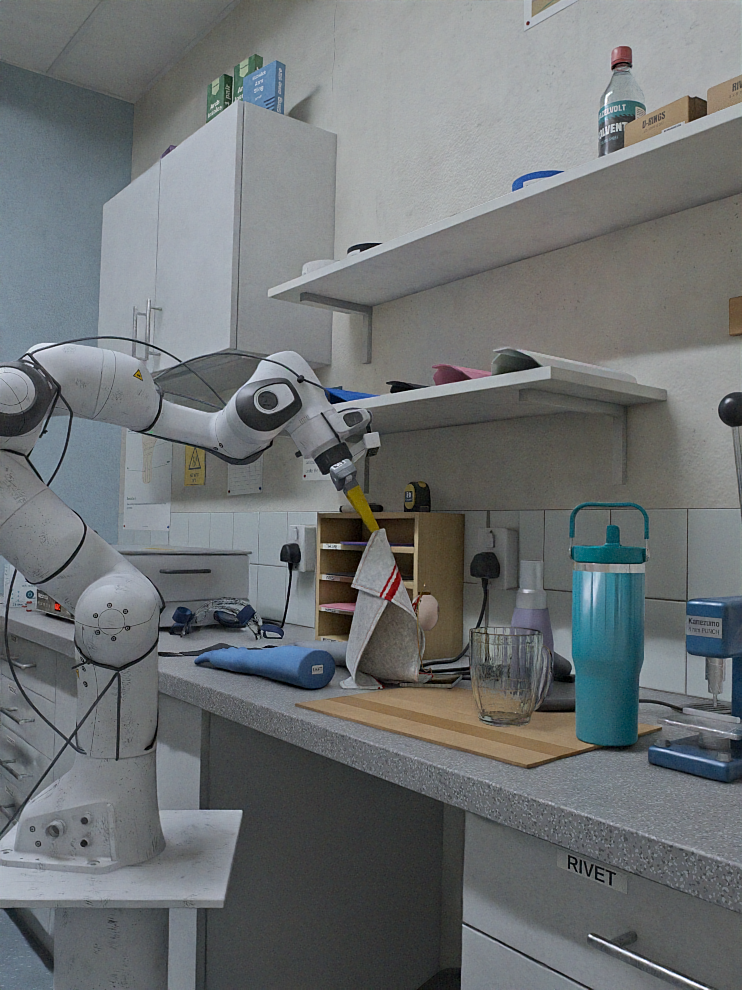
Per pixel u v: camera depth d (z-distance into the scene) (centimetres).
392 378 204.2
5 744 245.4
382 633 144.8
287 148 217.4
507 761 97.0
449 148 191.5
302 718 118.3
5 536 114.9
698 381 140.6
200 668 158.1
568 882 85.8
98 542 122.1
